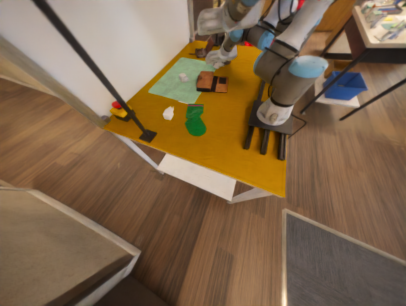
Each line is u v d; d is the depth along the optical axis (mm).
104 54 504
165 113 542
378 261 941
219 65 769
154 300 834
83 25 432
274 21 475
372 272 913
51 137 1659
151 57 715
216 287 881
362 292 869
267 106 470
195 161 451
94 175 1353
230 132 518
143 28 623
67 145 1582
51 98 2094
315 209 1101
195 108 598
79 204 1207
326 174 1257
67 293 531
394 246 981
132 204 1178
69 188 1293
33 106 1995
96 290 649
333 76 1509
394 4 1327
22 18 339
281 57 384
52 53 390
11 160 1499
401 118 1582
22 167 1446
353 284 885
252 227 1043
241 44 2964
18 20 335
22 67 339
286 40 370
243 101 620
